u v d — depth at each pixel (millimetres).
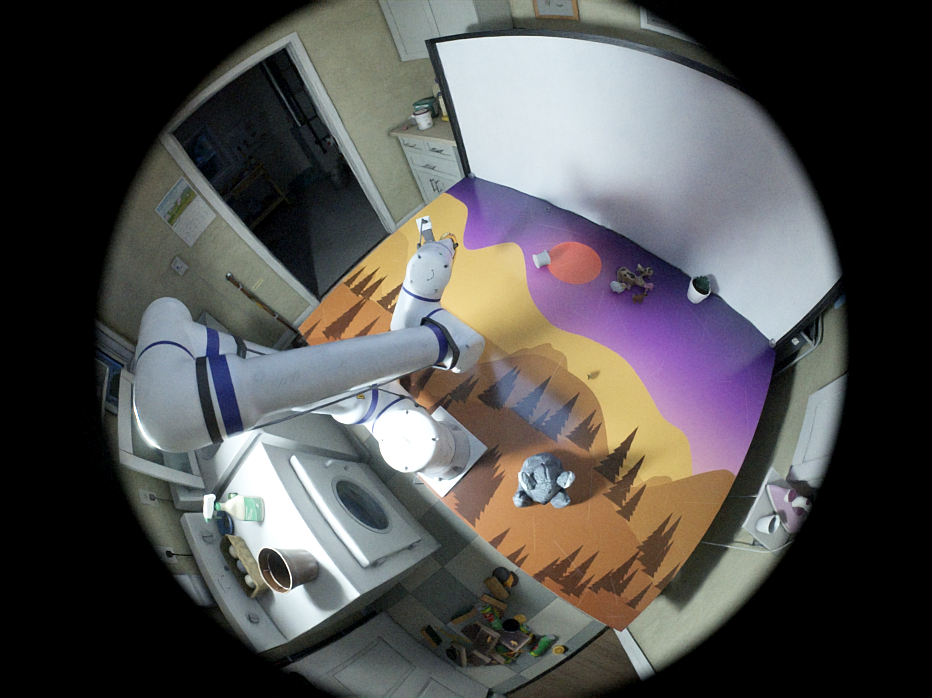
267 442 1018
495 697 769
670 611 648
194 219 1136
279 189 3305
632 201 985
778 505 413
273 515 761
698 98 428
